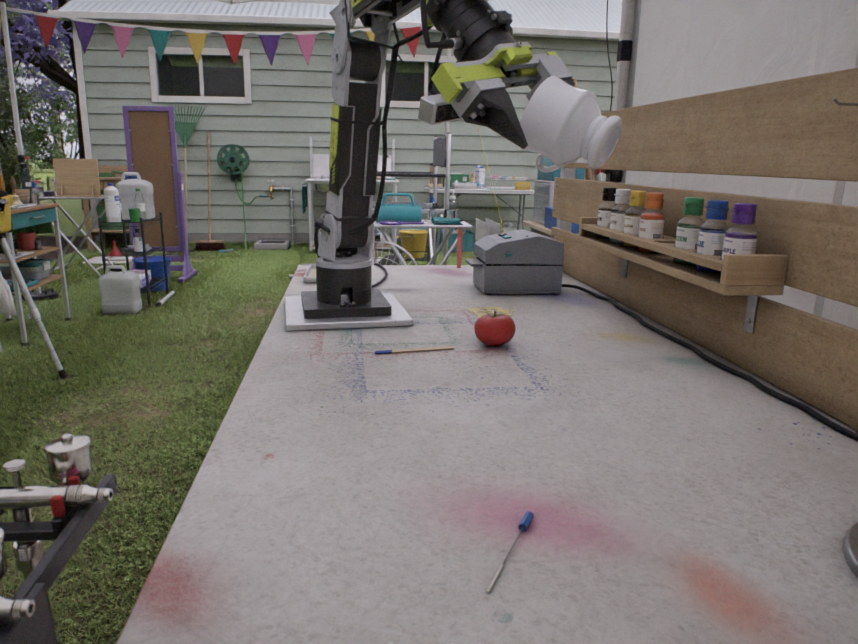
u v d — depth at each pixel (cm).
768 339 74.9
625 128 113.6
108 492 32.9
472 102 59.5
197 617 35.2
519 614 36.0
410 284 131.5
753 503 48.2
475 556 41.3
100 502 34.3
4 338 338.0
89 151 667.9
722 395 71.1
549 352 86.2
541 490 49.8
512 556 41.4
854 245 61.4
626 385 73.9
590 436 59.9
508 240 120.7
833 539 43.5
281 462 53.6
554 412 65.5
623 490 50.0
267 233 713.4
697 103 89.6
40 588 26.5
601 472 52.9
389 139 702.7
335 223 96.5
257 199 702.7
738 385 74.4
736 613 36.1
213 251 677.4
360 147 93.3
